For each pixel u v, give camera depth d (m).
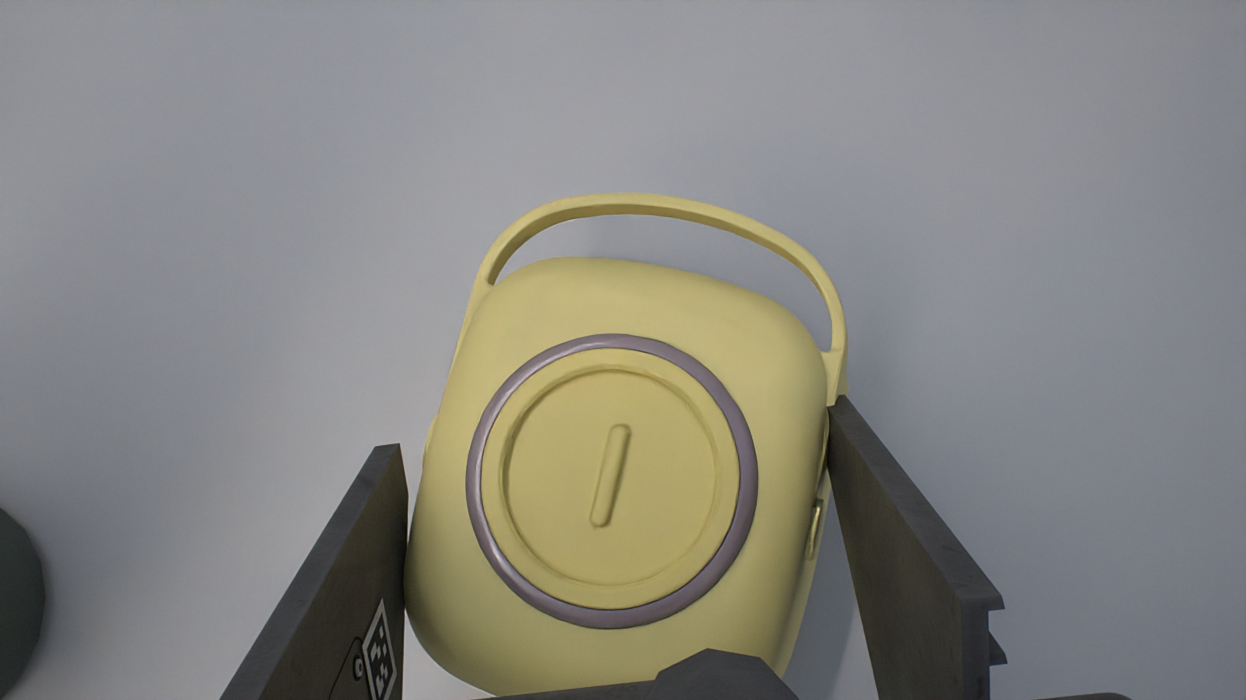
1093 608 0.204
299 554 0.223
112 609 0.224
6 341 0.242
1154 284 0.218
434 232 0.238
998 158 0.228
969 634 0.111
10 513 0.232
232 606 0.222
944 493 0.212
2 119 0.257
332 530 0.146
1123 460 0.210
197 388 0.235
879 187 0.230
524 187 0.238
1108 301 0.218
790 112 0.236
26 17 0.263
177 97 0.253
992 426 0.215
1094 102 0.229
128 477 0.231
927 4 0.239
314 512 0.225
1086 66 0.231
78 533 0.229
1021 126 0.230
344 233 0.240
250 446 0.230
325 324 0.235
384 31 0.252
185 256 0.243
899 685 0.143
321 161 0.245
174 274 0.242
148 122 0.252
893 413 0.217
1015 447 0.213
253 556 0.224
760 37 0.241
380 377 0.231
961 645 0.111
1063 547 0.208
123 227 0.246
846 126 0.234
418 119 0.245
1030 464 0.212
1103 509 0.209
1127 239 0.221
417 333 0.232
